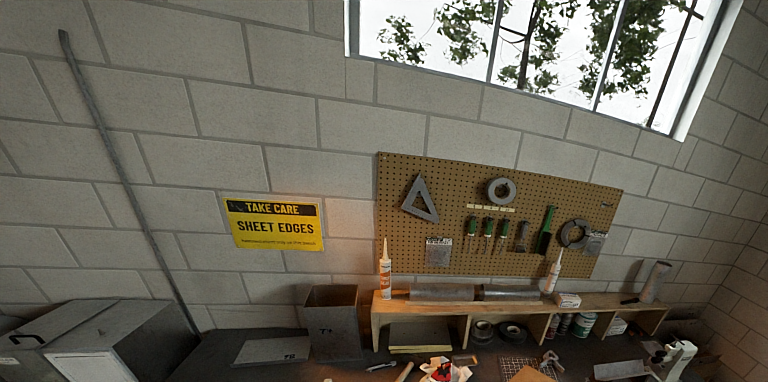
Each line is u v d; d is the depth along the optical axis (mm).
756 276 1925
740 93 1290
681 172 1473
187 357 1063
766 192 1739
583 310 1541
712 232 1810
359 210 1158
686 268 1943
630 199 1488
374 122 991
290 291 1269
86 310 922
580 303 1605
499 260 1471
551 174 1296
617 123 1230
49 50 644
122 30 668
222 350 1137
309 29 789
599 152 1292
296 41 796
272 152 949
